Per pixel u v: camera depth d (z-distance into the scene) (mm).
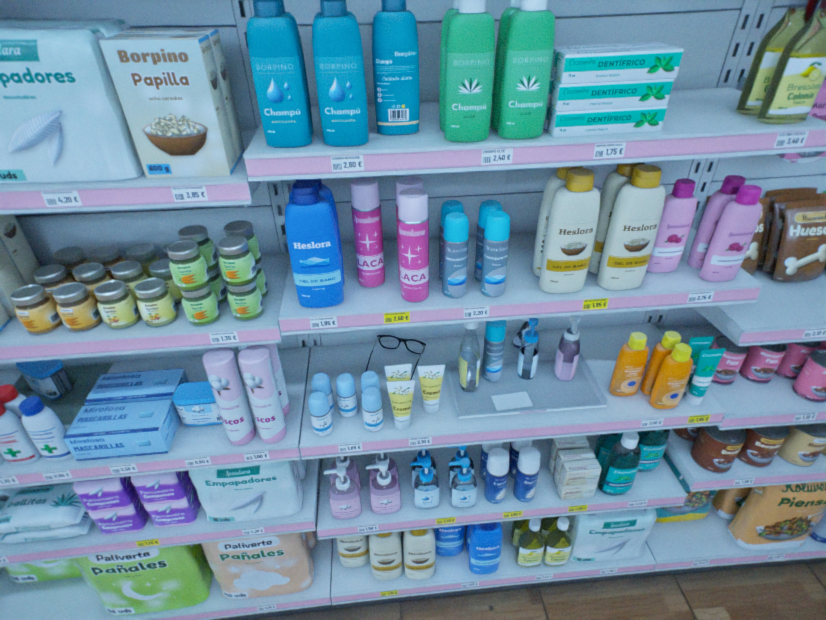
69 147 811
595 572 1612
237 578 1479
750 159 1255
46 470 1119
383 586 1559
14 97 765
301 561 1486
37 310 985
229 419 1111
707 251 1080
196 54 760
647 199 960
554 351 1416
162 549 1364
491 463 1314
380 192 1208
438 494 1361
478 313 1057
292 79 797
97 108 788
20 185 835
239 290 998
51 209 847
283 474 1243
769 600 1661
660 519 1709
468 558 1626
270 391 1085
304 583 1541
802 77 867
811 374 1255
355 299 1062
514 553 1638
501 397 1267
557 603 1651
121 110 812
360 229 1018
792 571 1736
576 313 1077
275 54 774
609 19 1049
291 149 851
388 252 1226
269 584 1507
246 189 862
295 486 1291
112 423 1123
